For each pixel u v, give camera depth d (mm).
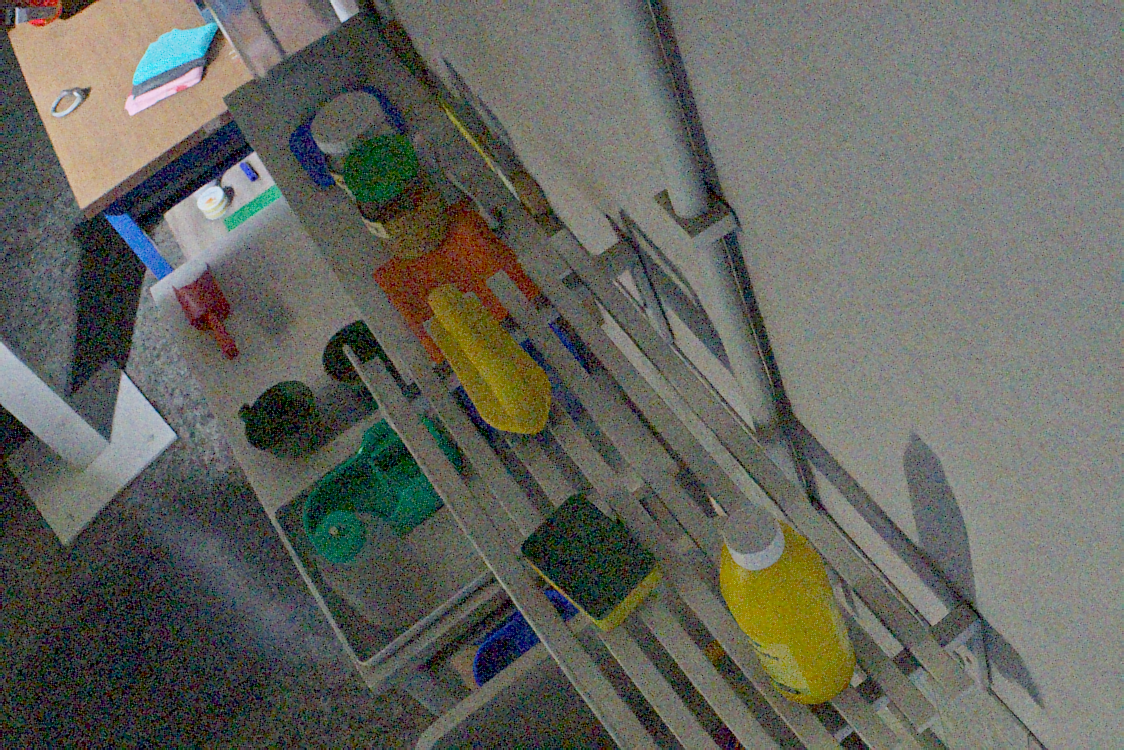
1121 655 775
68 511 2647
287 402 1736
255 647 2512
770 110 659
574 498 983
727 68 670
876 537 1109
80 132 2061
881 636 1383
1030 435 662
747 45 626
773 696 944
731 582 784
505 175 1533
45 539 2628
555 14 880
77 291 2965
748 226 825
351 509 1682
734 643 963
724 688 946
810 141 642
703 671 952
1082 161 449
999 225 534
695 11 653
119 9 2223
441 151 1448
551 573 953
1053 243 507
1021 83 447
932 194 567
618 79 853
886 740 929
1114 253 474
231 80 2102
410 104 1490
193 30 2151
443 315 1004
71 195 3127
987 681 1102
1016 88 452
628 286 1314
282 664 2496
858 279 719
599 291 1114
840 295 763
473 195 1416
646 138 891
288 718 2442
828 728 945
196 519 2652
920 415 788
